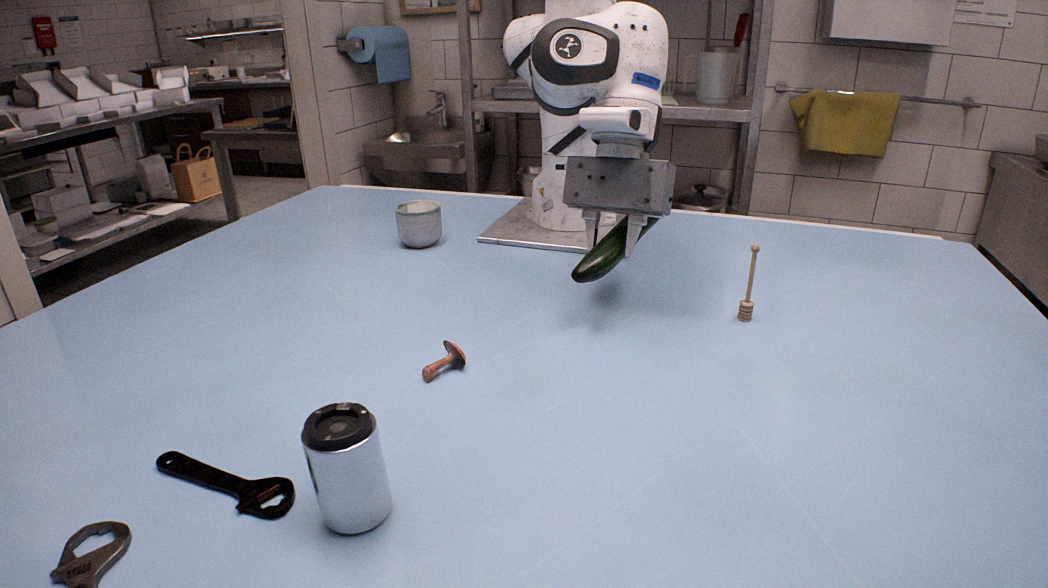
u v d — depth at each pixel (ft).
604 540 1.413
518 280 2.907
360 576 1.321
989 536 1.317
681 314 2.531
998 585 1.180
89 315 2.630
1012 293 2.643
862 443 1.698
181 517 1.477
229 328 2.489
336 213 4.058
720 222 3.705
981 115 5.317
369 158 6.727
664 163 2.211
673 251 3.237
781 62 5.806
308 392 2.033
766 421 1.824
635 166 2.271
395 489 1.591
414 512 1.512
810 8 5.481
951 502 1.441
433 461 1.698
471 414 1.907
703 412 1.883
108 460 1.678
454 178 6.570
